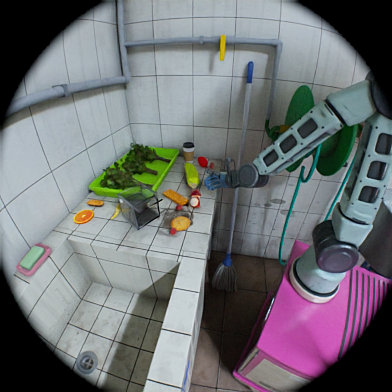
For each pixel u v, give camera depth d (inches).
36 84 18.72
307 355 18.79
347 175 38.41
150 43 31.53
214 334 41.80
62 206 25.99
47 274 20.27
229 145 41.82
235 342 40.27
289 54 30.22
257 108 36.53
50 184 23.50
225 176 25.74
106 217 26.83
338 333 20.33
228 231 56.50
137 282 25.75
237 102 36.61
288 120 33.45
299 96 28.05
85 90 25.59
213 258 59.73
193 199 27.49
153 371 12.57
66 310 23.38
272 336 20.99
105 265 24.88
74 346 20.89
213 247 61.73
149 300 27.14
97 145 32.44
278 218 50.52
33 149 20.25
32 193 20.81
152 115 41.07
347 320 21.45
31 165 20.26
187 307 16.87
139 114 41.42
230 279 49.27
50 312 20.42
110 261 23.97
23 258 18.83
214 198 31.03
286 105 35.15
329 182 42.09
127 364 20.10
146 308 26.13
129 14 30.34
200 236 24.12
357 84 13.61
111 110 35.02
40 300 18.97
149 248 22.44
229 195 49.23
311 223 49.47
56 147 23.76
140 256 21.91
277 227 52.31
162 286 25.01
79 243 23.13
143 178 35.91
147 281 25.01
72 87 22.59
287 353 19.27
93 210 28.06
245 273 55.40
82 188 29.92
